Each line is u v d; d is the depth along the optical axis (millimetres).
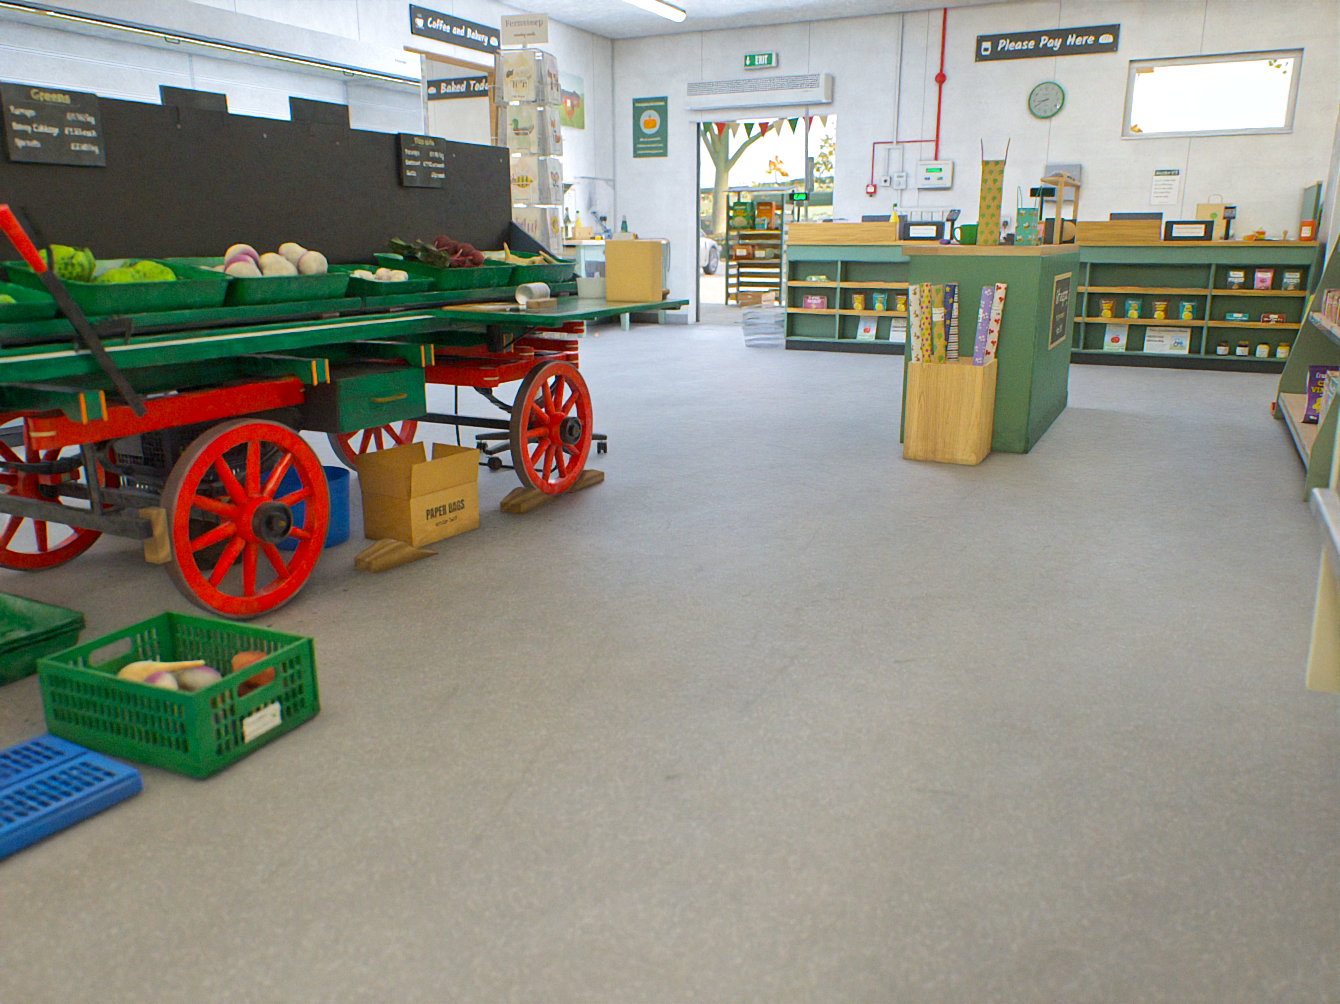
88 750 1895
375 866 1619
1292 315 7284
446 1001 1334
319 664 2380
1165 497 3884
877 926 1477
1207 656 2421
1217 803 1797
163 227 2681
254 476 2621
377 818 1751
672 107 10892
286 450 2716
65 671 1947
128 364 2240
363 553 3064
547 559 3148
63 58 5437
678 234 11188
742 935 1458
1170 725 2081
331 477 3427
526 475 3704
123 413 2390
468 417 4009
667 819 1747
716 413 5720
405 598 2811
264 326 2556
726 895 1546
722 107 10570
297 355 2999
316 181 3119
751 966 1397
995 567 3069
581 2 9273
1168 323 7515
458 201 3717
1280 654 2433
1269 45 8504
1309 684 1960
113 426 2371
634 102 11060
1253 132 8677
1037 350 4606
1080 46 9090
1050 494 3930
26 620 2488
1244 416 5607
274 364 2756
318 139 3108
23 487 2947
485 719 2108
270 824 1734
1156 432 5157
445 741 2017
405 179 3438
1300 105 8504
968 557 3164
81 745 1981
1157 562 3115
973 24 9441
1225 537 3371
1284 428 5259
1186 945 1438
